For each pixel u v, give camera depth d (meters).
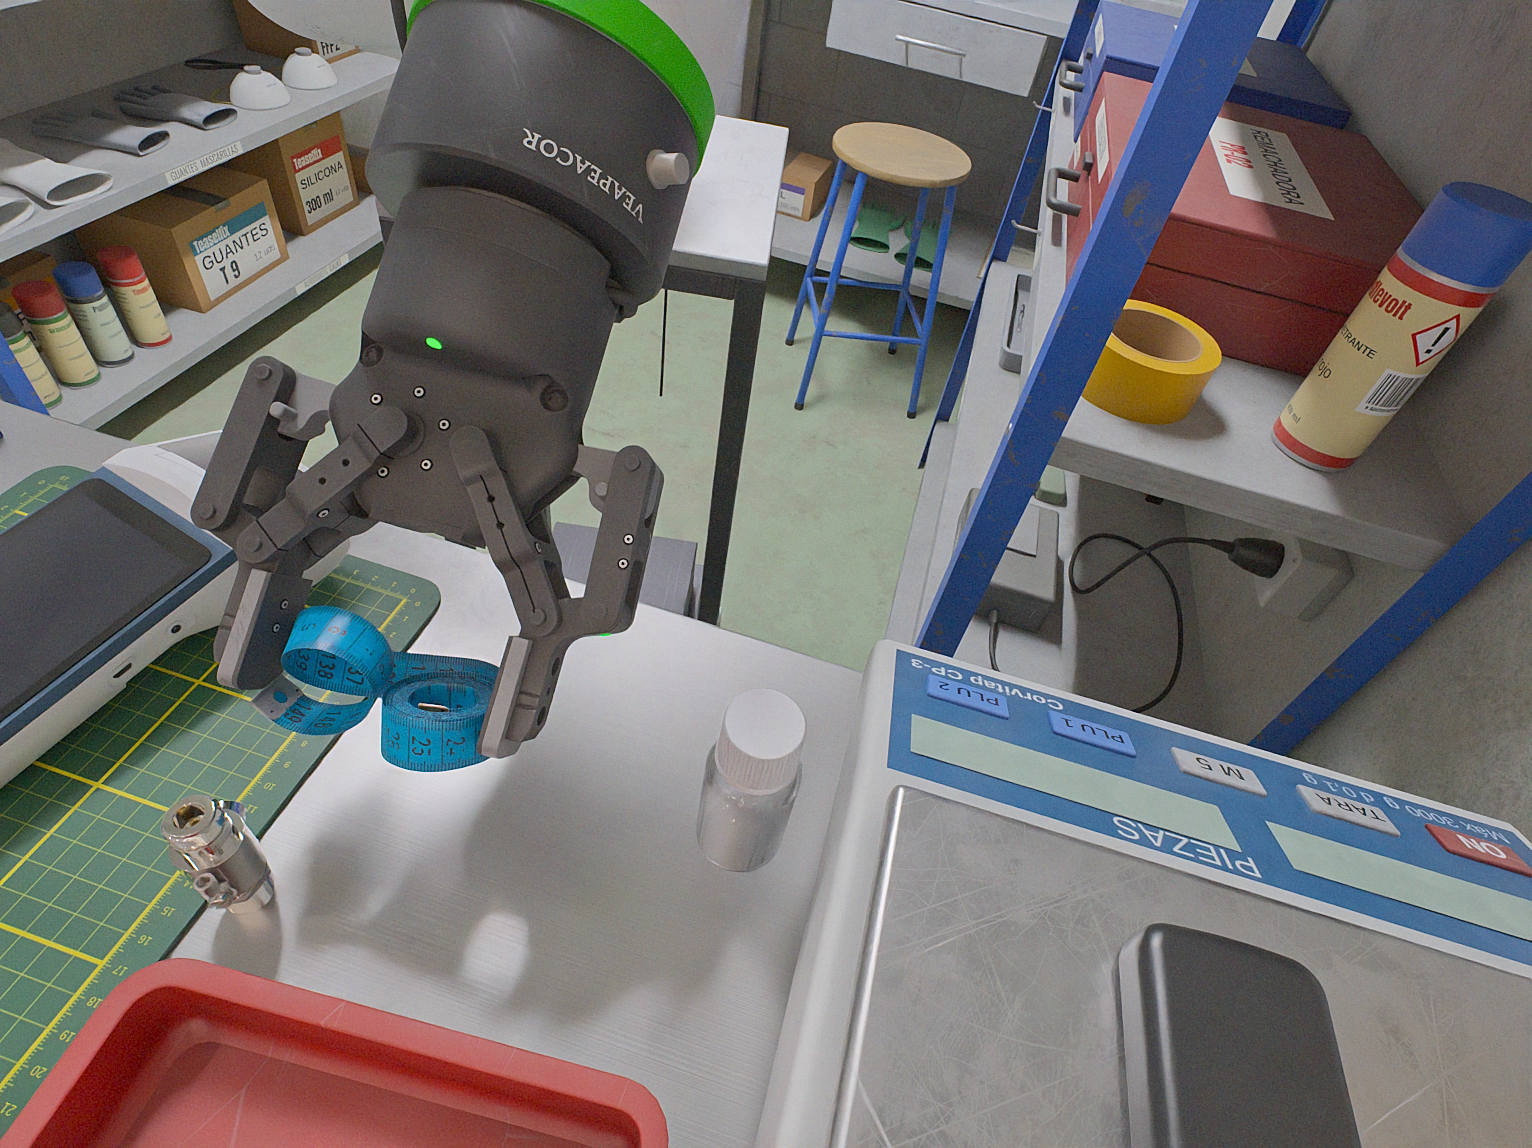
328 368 1.992
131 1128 0.243
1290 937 0.236
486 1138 0.254
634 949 0.301
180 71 1.926
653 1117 0.238
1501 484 0.630
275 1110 0.251
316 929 0.290
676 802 0.343
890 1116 0.191
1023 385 0.695
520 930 0.300
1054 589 0.956
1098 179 0.789
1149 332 0.698
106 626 0.308
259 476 0.282
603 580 0.255
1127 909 0.235
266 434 0.267
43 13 1.671
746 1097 0.275
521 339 0.248
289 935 0.288
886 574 1.792
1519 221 0.505
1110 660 0.974
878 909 0.225
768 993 0.298
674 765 0.355
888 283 2.249
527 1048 0.275
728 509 0.902
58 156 1.574
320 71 1.963
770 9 2.497
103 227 1.768
